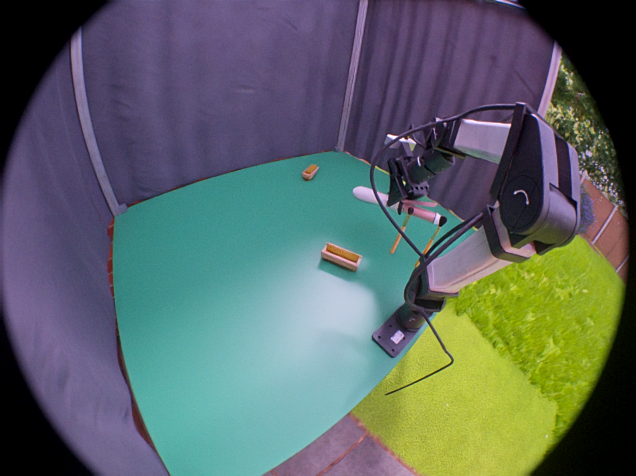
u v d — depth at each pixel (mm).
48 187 195
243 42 547
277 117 867
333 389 330
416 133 837
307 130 1014
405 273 552
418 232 697
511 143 146
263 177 860
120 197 614
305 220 673
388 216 367
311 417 290
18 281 94
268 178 856
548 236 130
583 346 904
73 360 150
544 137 108
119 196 609
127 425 192
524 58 315
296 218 675
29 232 132
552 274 1671
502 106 149
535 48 259
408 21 560
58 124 220
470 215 781
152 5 266
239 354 359
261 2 453
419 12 495
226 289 460
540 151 112
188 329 375
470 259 244
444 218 449
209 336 374
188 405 269
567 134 3942
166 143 632
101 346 252
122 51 316
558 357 902
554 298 1358
